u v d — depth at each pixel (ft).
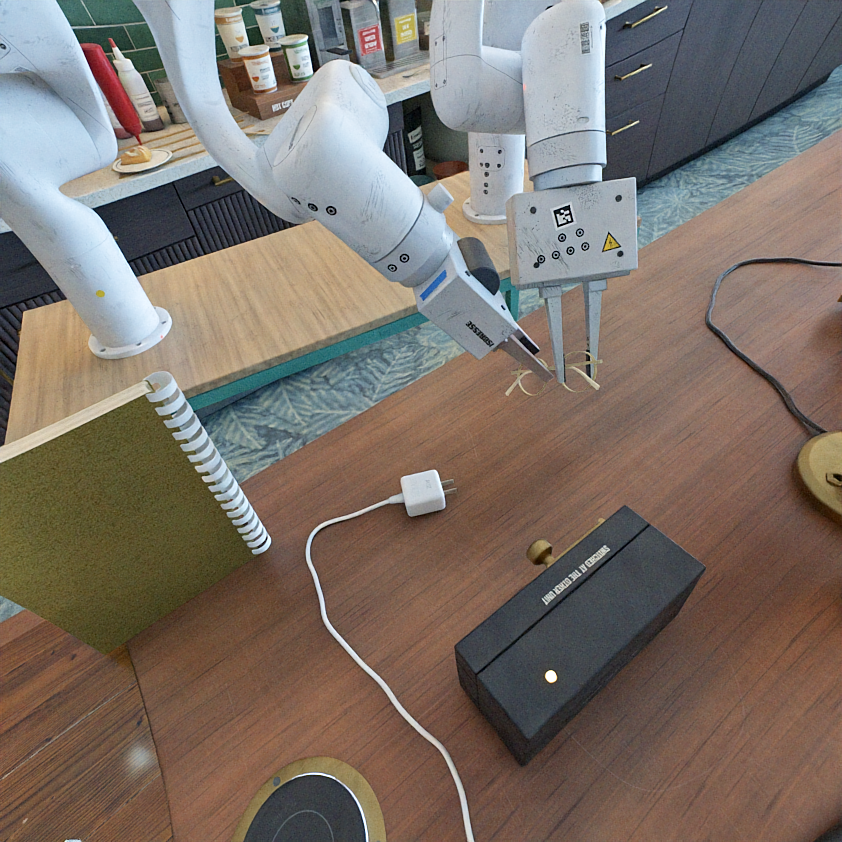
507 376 2.287
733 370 2.152
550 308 1.794
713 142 10.255
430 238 1.400
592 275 1.765
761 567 1.579
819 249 2.653
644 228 8.667
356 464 2.041
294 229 3.279
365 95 1.368
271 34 5.345
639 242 8.388
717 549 1.633
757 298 2.453
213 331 2.598
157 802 1.353
